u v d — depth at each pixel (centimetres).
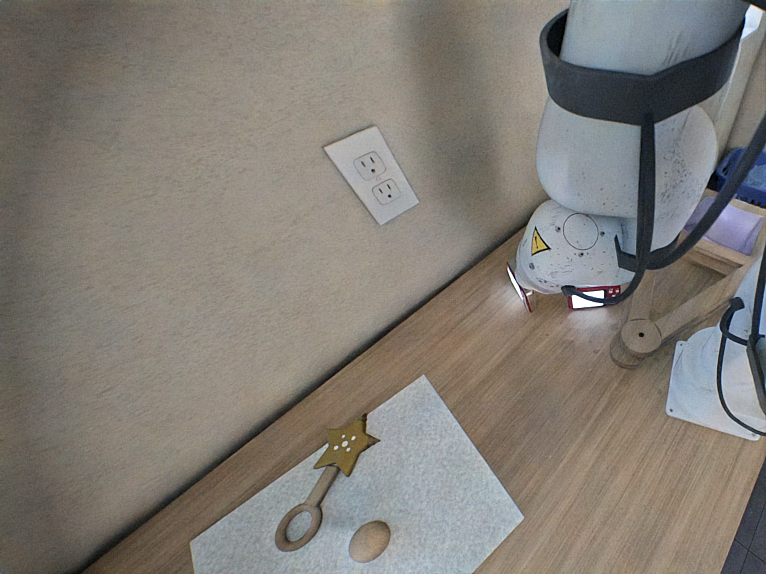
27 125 22.1
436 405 45.3
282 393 45.9
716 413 38.6
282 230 36.5
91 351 29.5
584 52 13.8
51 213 24.5
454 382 47.7
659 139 16.3
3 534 30.6
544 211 24.6
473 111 48.3
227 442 43.1
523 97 54.4
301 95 32.4
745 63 140.8
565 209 24.4
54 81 22.1
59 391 29.1
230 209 32.3
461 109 46.6
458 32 41.2
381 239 46.5
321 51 32.0
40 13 20.7
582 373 48.0
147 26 23.9
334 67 33.3
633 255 25.1
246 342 39.1
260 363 41.6
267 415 45.7
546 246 24.2
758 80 155.5
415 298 56.9
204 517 38.3
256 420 44.8
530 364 49.1
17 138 22.0
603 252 25.6
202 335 35.4
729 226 65.8
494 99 50.1
